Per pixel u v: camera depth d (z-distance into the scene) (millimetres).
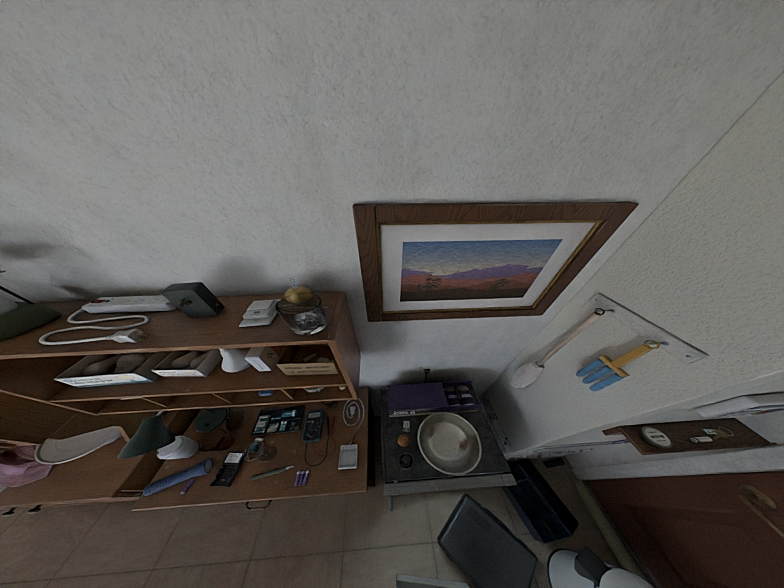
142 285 561
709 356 418
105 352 424
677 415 587
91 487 779
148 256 498
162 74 290
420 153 377
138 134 335
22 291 552
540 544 1099
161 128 331
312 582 1003
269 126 338
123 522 1175
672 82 328
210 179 388
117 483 788
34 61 275
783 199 332
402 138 360
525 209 441
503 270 583
